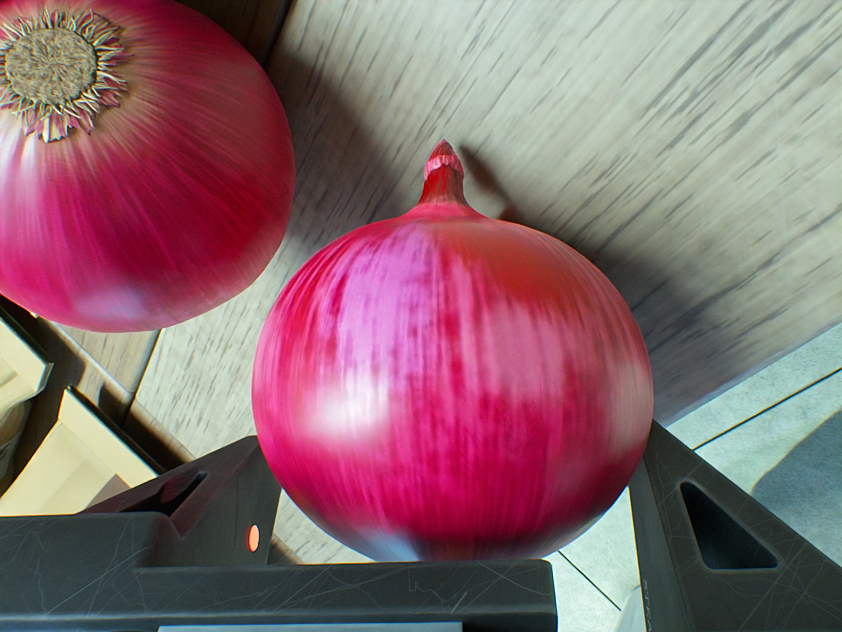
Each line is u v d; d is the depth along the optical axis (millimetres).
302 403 111
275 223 155
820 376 983
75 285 134
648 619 134
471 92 150
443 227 121
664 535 117
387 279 111
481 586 86
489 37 142
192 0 176
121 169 127
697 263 144
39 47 124
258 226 149
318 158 181
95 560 95
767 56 119
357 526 114
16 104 122
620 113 136
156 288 140
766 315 142
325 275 119
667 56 127
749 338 146
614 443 111
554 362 105
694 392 159
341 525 117
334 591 88
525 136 149
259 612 87
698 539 130
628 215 146
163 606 89
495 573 87
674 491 123
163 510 124
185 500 117
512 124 149
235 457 134
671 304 151
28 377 309
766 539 114
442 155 148
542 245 120
